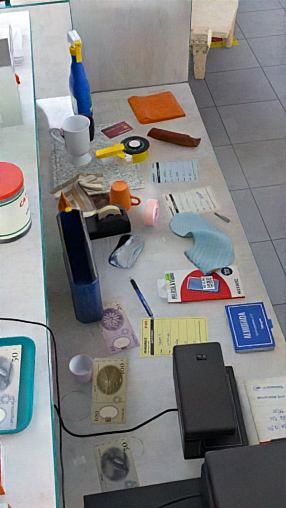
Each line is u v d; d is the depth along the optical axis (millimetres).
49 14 2800
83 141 1794
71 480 1197
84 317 1431
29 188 1326
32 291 1129
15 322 1082
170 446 1237
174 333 1424
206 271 1521
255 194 2920
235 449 977
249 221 2797
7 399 972
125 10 1907
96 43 1983
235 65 3715
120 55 2031
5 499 869
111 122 2005
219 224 1664
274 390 1308
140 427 1268
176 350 1267
